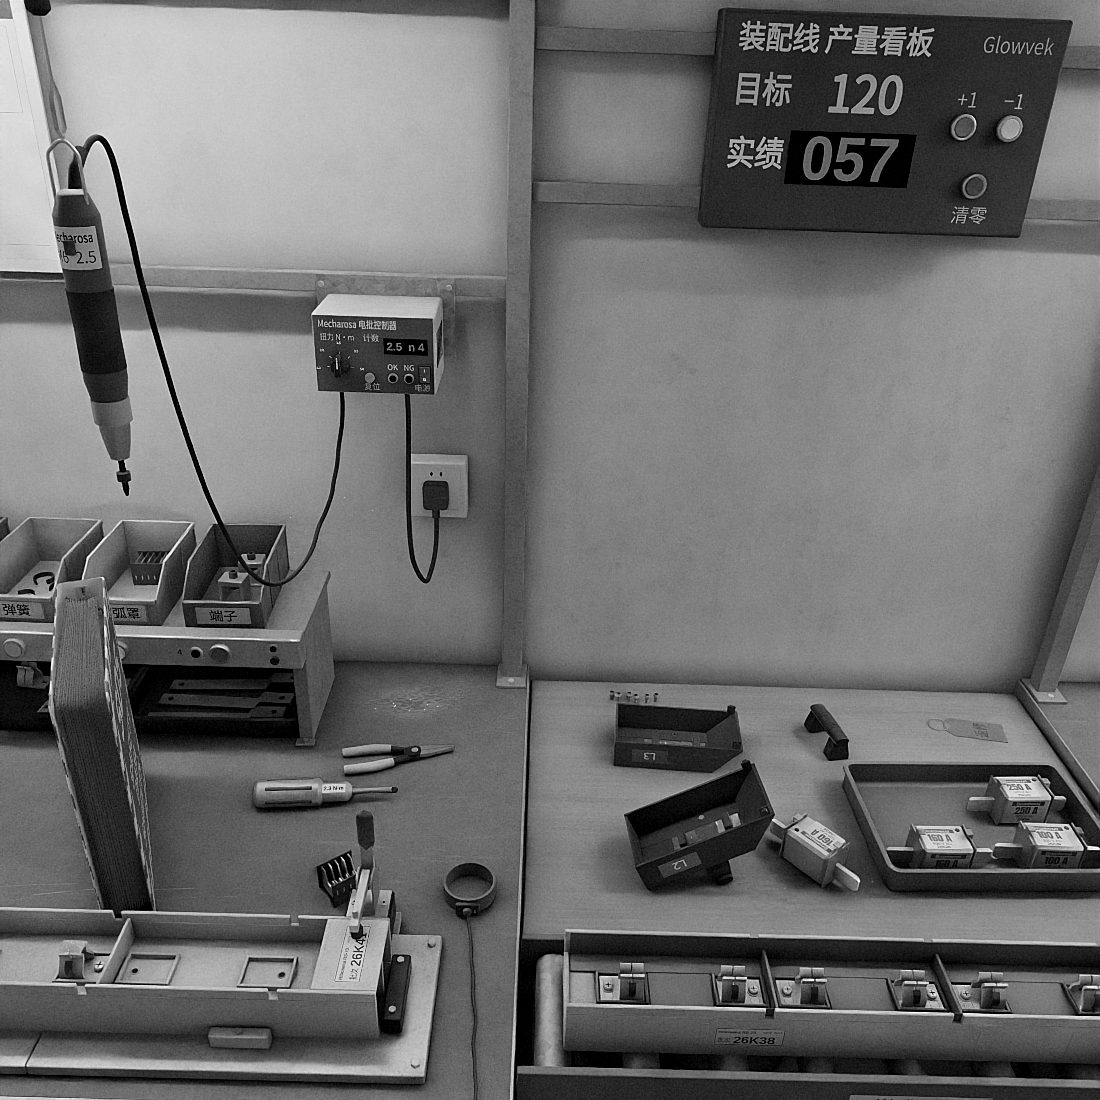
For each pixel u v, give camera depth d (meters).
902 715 1.540
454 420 1.403
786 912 1.184
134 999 0.954
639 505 1.465
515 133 1.184
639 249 1.291
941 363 1.360
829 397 1.384
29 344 1.355
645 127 1.221
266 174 1.250
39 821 1.251
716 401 1.388
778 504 1.463
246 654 1.298
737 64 1.134
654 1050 0.985
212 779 1.331
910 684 1.614
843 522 1.476
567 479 1.445
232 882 1.172
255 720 1.391
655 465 1.434
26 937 1.036
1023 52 1.126
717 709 1.539
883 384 1.375
